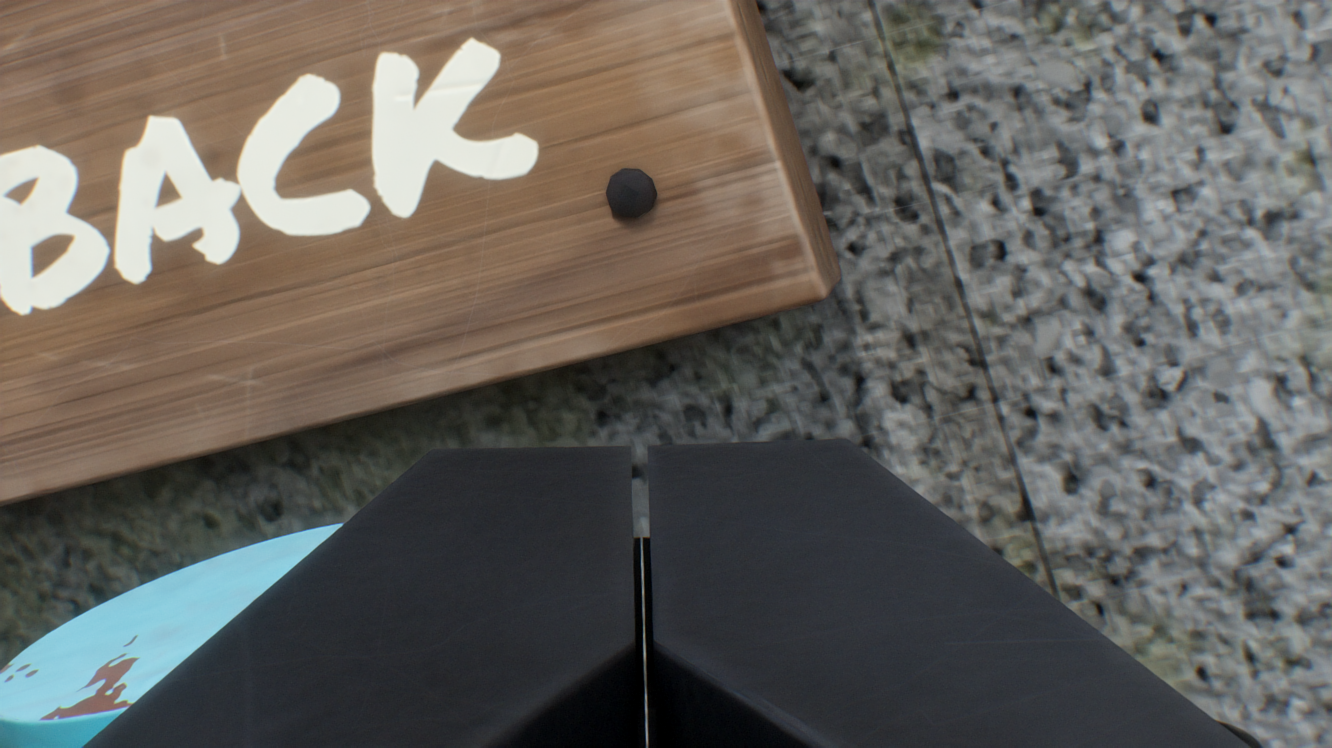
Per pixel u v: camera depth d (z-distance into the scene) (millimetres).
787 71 605
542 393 637
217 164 622
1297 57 578
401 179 611
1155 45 584
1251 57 580
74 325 640
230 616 550
